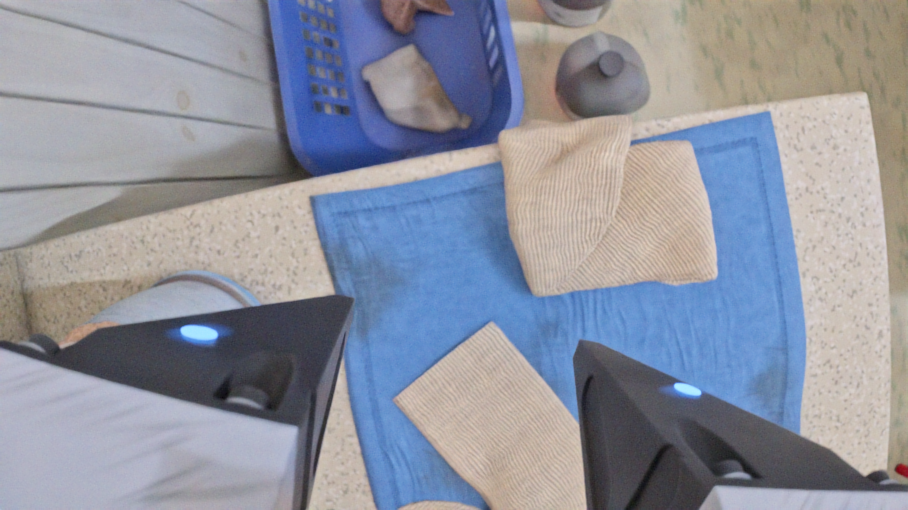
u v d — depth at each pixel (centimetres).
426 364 40.3
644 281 38.0
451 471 41.0
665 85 123.2
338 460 42.0
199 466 5.6
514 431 39.8
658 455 8.4
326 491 42.5
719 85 121.7
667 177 35.4
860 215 35.8
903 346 122.6
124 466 5.3
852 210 35.9
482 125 128.2
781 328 37.1
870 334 36.6
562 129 37.6
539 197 35.6
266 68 108.0
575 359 13.1
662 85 123.3
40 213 49.4
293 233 40.4
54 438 5.3
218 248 41.2
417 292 39.8
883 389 36.9
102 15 60.7
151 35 71.1
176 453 5.6
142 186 66.8
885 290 36.1
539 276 37.2
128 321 31.3
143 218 41.8
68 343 28.8
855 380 37.1
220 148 87.4
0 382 5.6
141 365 7.1
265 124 104.9
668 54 122.3
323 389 8.8
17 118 47.0
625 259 37.2
